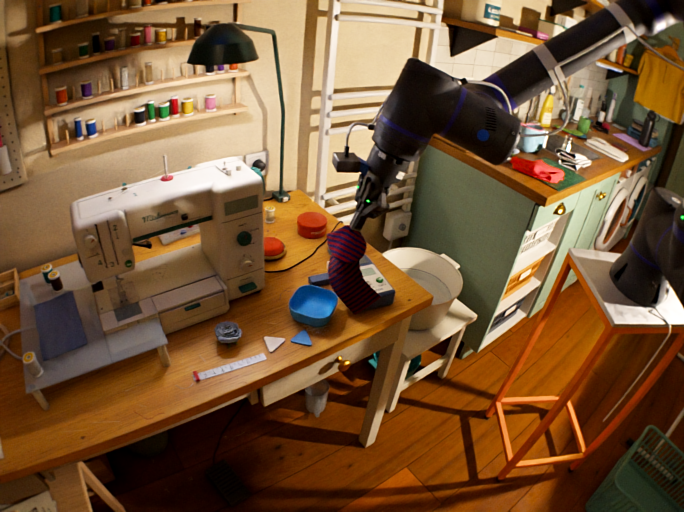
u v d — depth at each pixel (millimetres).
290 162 1396
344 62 1297
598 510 1123
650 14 524
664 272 765
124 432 645
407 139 683
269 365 823
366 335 940
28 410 627
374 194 757
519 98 726
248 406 1574
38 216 944
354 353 993
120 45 824
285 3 1061
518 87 710
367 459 1422
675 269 701
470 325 1753
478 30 1287
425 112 657
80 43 789
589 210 1765
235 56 706
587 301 2271
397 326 1050
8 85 705
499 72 729
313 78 1266
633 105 2567
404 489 1321
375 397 1285
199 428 1458
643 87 2316
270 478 1324
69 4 711
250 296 987
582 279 1018
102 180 1026
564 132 2056
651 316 863
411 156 708
